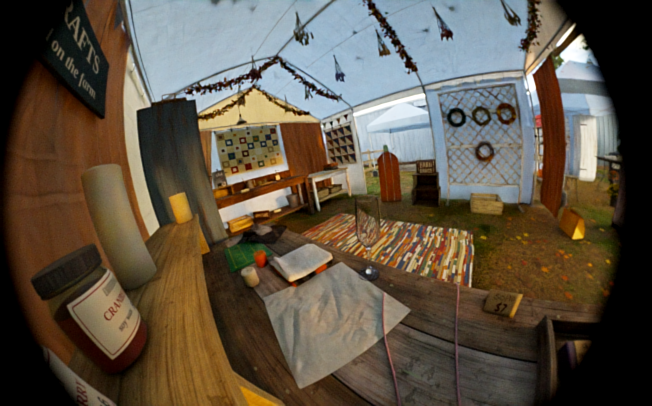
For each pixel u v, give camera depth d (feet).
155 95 3.270
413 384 0.364
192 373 0.177
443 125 6.562
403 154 27.014
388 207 9.048
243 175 9.783
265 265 1.691
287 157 11.611
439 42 3.723
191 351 0.236
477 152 5.466
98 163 0.767
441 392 0.261
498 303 0.465
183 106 2.199
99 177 0.350
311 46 5.888
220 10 1.934
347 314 0.929
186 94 4.350
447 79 5.498
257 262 1.666
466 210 5.988
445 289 0.841
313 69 7.551
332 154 13.636
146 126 1.796
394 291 1.013
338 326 0.848
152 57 1.883
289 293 1.237
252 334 0.847
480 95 4.458
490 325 0.420
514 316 0.351
